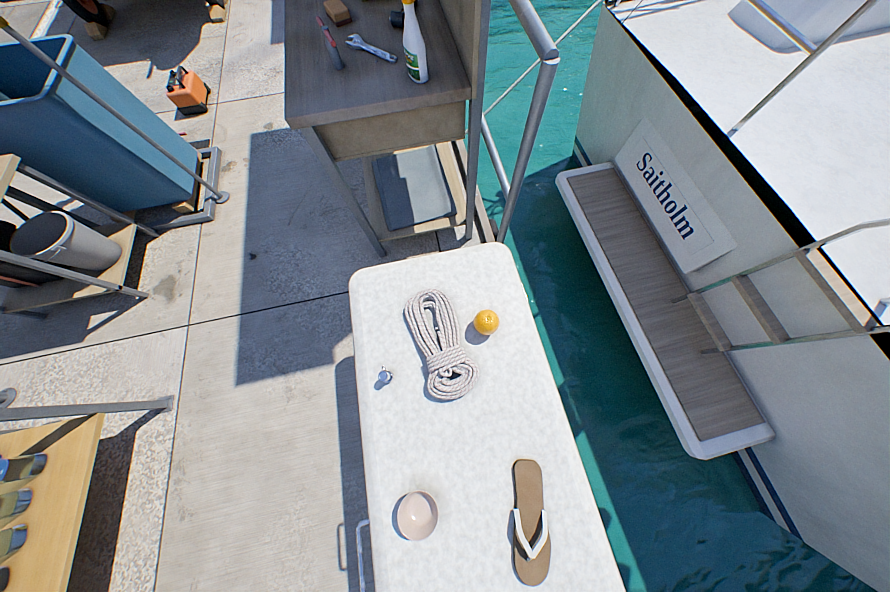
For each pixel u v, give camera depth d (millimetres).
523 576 569
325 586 1045
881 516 973
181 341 1393
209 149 1808
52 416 919
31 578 863
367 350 755
